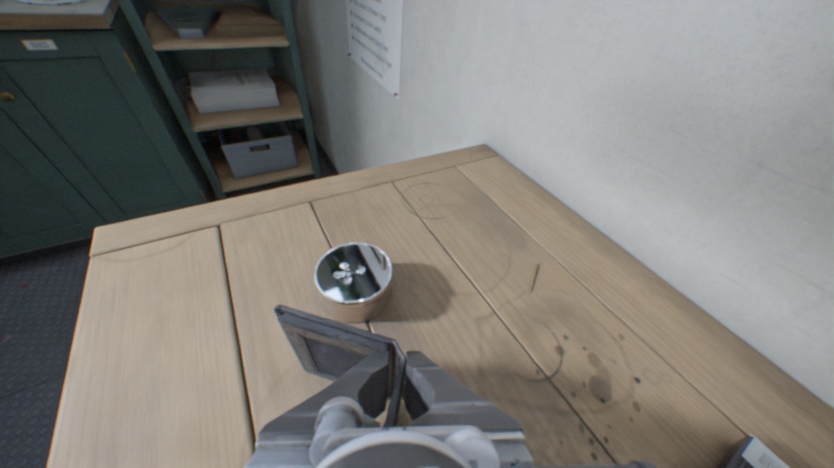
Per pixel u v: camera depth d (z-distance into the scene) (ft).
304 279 1.073
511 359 0.939
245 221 1.245
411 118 2.709
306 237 1.215
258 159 5.323
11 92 3.016
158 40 3.705
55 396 3.150
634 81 1.132
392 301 1.045
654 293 1.184
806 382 0.972
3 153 3.286
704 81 0.965
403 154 3.084
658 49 1.041
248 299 0.996
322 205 1.362
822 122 0.792
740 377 0.970
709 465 0.788
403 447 0.246
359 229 1.277
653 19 1.028
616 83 1.186
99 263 1.038
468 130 2.065
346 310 0.910
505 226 1.382
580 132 1.375
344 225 1.285
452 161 1.740
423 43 2.210
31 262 4.229
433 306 1.047
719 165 0.995
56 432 0.708
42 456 2.811
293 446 0.324
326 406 0.328
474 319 1.026
